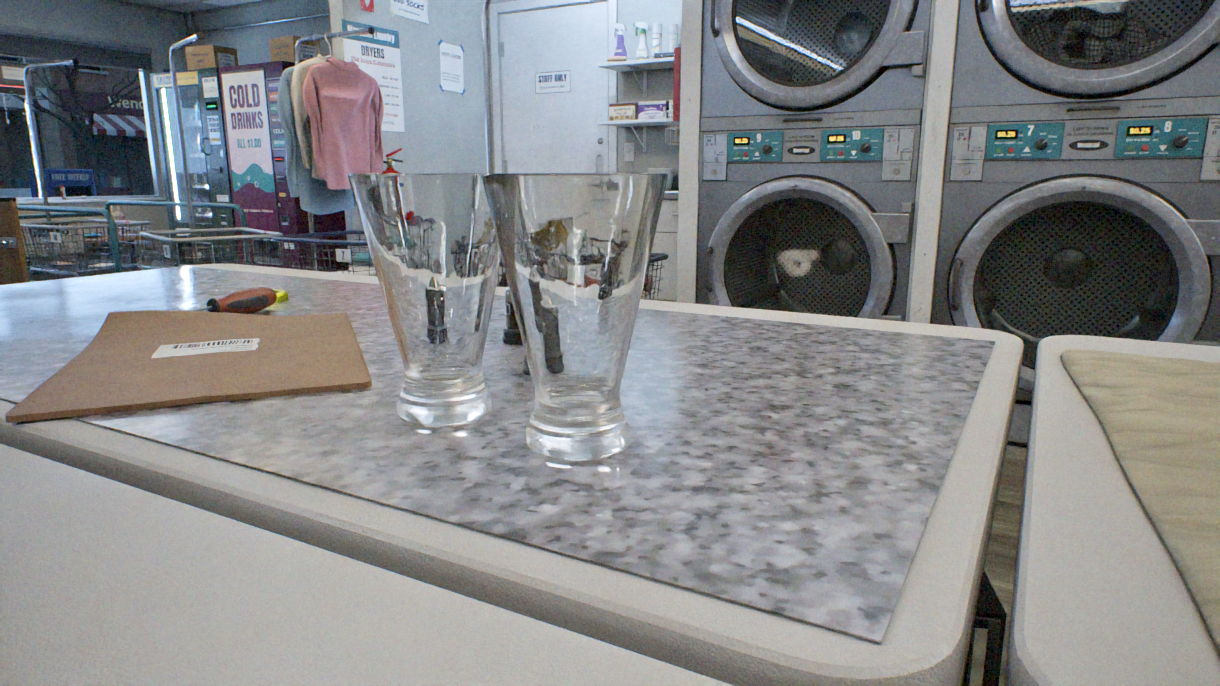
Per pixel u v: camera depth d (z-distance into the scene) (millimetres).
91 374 557
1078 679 229
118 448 423
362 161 3949
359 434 440
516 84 5077
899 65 2805
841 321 784
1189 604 269
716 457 404
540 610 285
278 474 383
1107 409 475
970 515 339
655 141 4666
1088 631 253
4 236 2731
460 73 4947
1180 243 2490
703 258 3362
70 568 295
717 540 312
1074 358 598
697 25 3172
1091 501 353
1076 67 2560
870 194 2974
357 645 246
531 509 341
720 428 450
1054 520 334
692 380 555
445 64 4820
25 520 335
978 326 2843
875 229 2937
